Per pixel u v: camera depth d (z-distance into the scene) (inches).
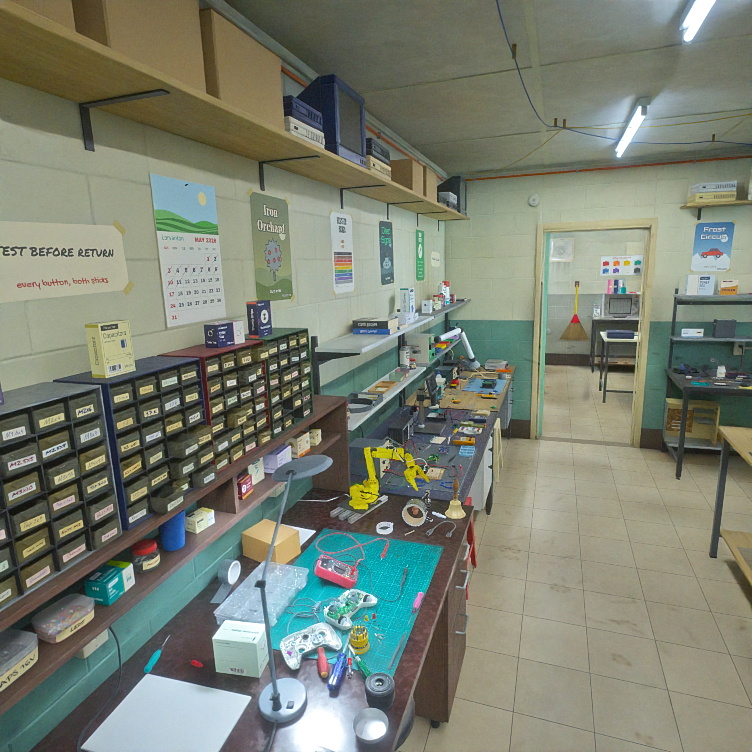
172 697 48.35
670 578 111.48
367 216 115.89
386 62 83.75
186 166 59.31
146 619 56.21
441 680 74.49
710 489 153.12
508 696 82.56
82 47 34.45
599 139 142.81
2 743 41.63
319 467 54.30
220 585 65.57
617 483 159.09
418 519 80.03
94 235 47.86
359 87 95.15
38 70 38.11
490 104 107.89
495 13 68.29
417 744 74.80
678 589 107.73
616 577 112.40
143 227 53.53
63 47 34.37
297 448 78.08
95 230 47.94
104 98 44.66
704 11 62.20
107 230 49.21
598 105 110.92
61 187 44.55
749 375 164.68
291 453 78.73
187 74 44.80
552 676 86.25
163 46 42.03
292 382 75.06
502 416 183.29
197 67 45.97
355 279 110.53
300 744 43.41
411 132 128.96
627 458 178.59
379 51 79.34
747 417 174.30
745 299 167.51
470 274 195.26
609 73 91.83
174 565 50.87
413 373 133.02
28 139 41.64
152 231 54.74
